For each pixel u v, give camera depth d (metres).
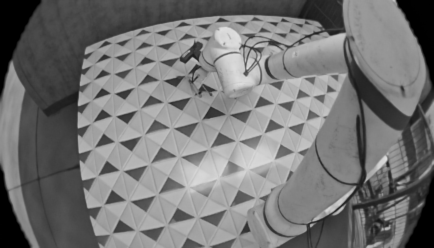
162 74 0.967
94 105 0.855
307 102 1.032
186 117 0.899
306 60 0.423
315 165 0.278
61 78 1.273
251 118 0.942
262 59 0.631
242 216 0.774
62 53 1.053
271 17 1.295
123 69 0.951
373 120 0.157
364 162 0.188
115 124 0.838
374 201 1.303
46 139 1.451
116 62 0.963
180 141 0.855
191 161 0.831
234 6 1.426
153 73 0.962
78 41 1.070
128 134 0.832
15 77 1.578
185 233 0.718
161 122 0.874
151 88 0.929
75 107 1.641
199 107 0.926
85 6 0.823
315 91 1.074
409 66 0.074
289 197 0.378
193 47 0.734
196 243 0.708
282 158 0.891
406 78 0.084
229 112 0.938
